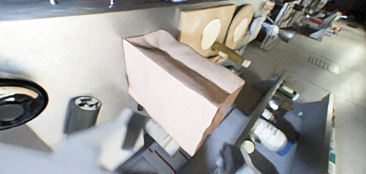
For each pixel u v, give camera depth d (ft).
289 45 9.152
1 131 1.092
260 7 4.055
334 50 10.095
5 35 0.912
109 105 1.895
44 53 1.095
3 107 0.881
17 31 0.937
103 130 0.227
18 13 0.964
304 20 15.341
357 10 30.634
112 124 0.246
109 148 0.246
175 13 1.835
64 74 1.277
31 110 1.004
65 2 1.284
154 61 1.338
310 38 11.097
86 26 1.193
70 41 1.170
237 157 0.305
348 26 17.273
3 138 1.115
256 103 4.707
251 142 2.748
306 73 6.889
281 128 4.165
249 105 4.577
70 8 1.223
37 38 1.021
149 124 2.657
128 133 0.262
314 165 2.677
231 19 3.126
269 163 3.347
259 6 3.950
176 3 1.831
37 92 1.001
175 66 1.369
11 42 0.946
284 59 7.527
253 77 5.752
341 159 3.825
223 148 0.342
